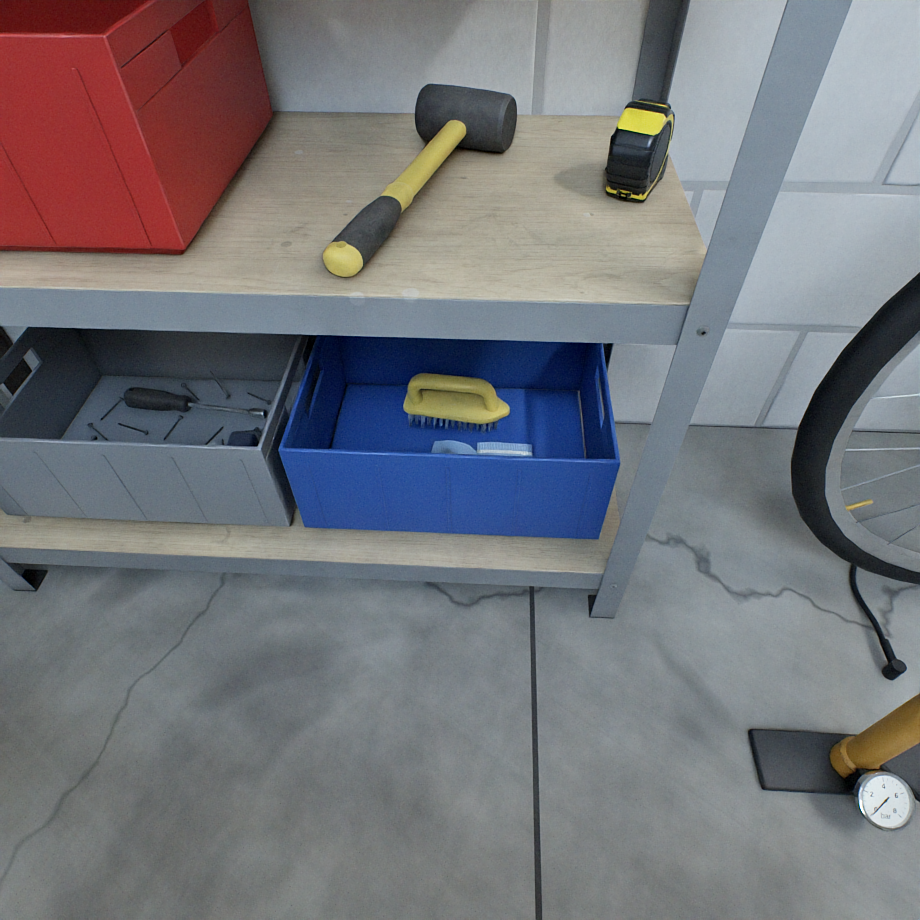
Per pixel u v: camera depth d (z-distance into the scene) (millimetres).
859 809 690
